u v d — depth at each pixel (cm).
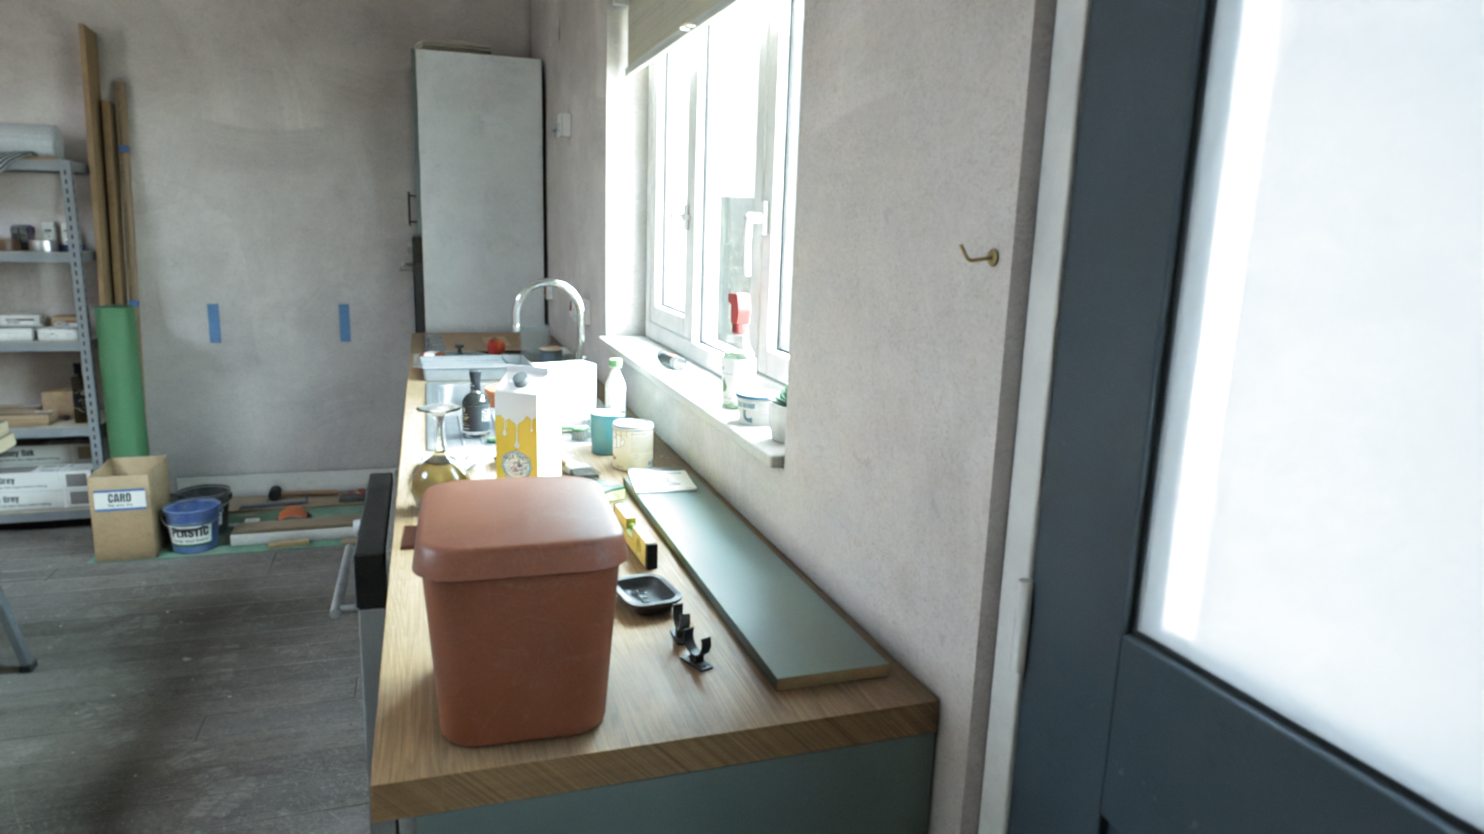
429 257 419.2
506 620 91.5
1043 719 92.8
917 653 112.3
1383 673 60.3
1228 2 70.0
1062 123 86.6
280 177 447.2
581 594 93.0
